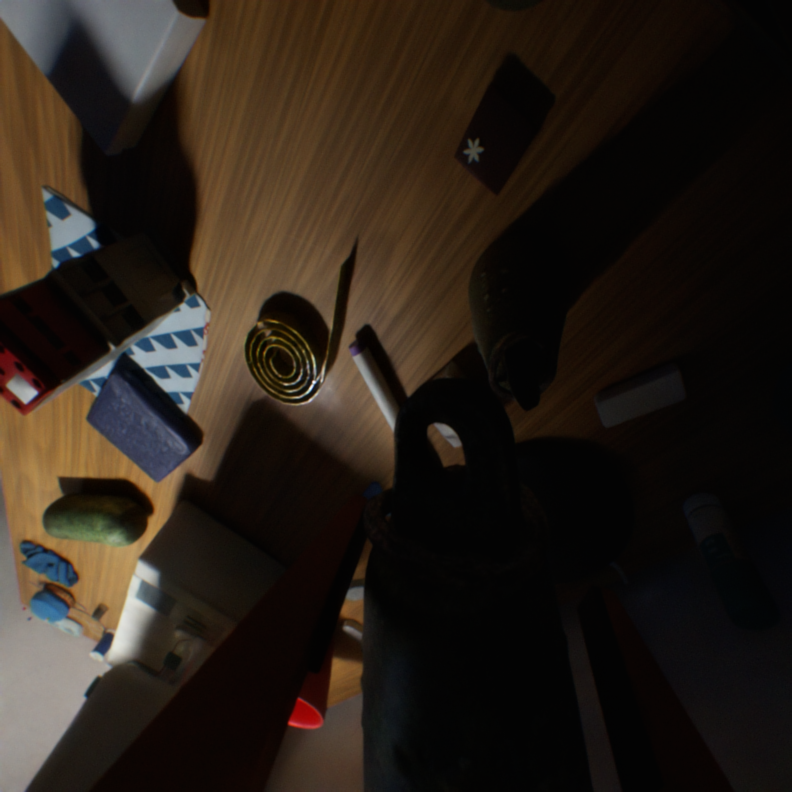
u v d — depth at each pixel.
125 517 0.457
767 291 0.214
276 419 0.354
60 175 0.271
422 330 0.273
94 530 0.456
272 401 0.343
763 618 0.235
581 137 0.195
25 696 0.793
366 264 0.256
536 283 0.190
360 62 0.199
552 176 0.207
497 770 0.060
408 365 0.291
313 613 0.057
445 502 0.061
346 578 0.066
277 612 0.056
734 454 0.271
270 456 0.384
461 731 0.059
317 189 0.237
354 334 0.287
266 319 0.281
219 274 0.285
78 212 0.282
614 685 0.065
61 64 0.209
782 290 0.213
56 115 0.249
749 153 0.186
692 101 0.180
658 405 0.251
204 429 0.385
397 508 0.066
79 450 0.457
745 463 0.273
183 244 0.278
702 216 0.202
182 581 0.407
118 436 0.401
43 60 0.210
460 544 0.063
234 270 0.280
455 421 0.055
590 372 0.262
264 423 0.360
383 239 0.244
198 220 0.265
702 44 0.170
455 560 0.054
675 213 0.204
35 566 0.644
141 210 0.271
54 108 0.247
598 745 0.333
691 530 0.291
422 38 0.188
